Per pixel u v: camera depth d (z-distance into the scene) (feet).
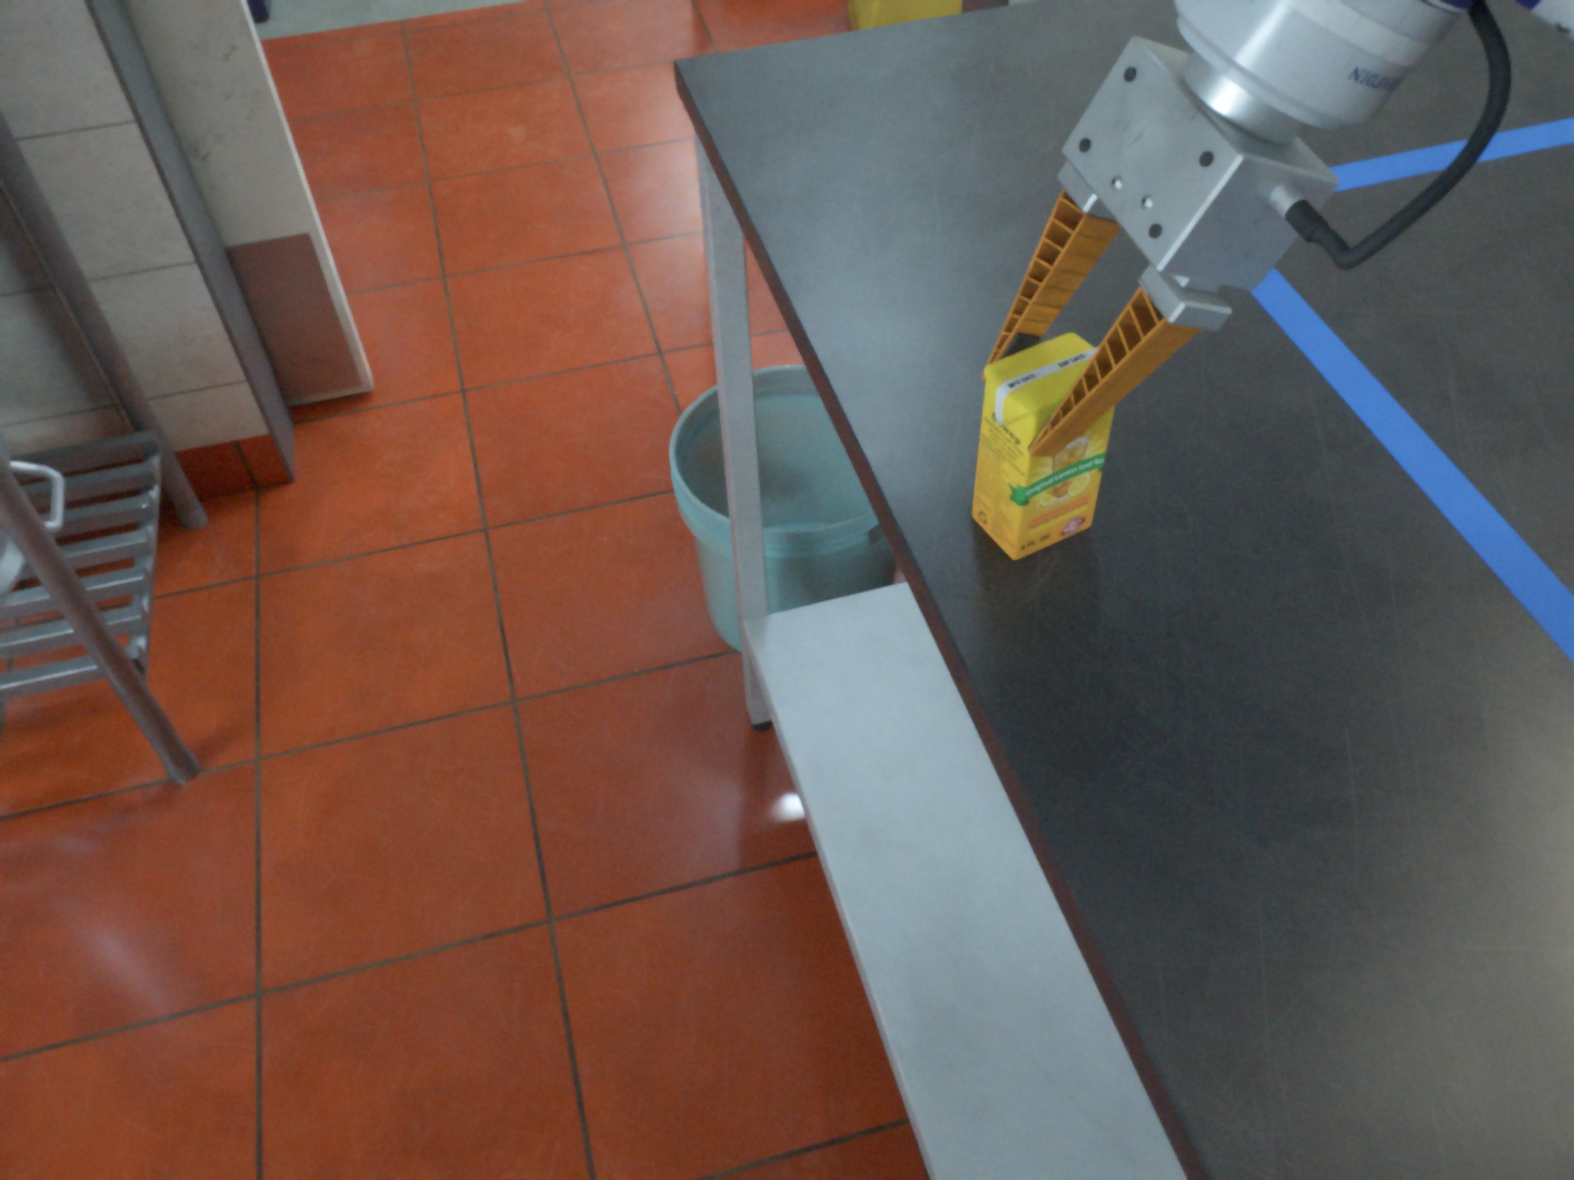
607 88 9.314
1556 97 3.271
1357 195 3.016
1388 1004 1.761
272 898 5.179
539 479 6.702
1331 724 2.060
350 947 5.031
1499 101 1.608
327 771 5.566
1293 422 2.519
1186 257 1.781
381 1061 4.735
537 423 6.985
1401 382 2.586
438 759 5.589
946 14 9.133
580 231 8.153
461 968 4.961
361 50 9.800
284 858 5.296
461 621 6.092
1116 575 2.277
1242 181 1.705
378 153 8.831
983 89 3.383
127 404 5.941
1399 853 1.908
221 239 6.301
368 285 7.848
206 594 6.252
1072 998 4.031
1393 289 2.782
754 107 3.358
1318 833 1.934
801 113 3.332
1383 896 1.864
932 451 2.497
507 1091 4.649
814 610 5.087
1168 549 2.313
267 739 5.685
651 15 10.029
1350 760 2.015
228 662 5.974
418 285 7.832
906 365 2.666
